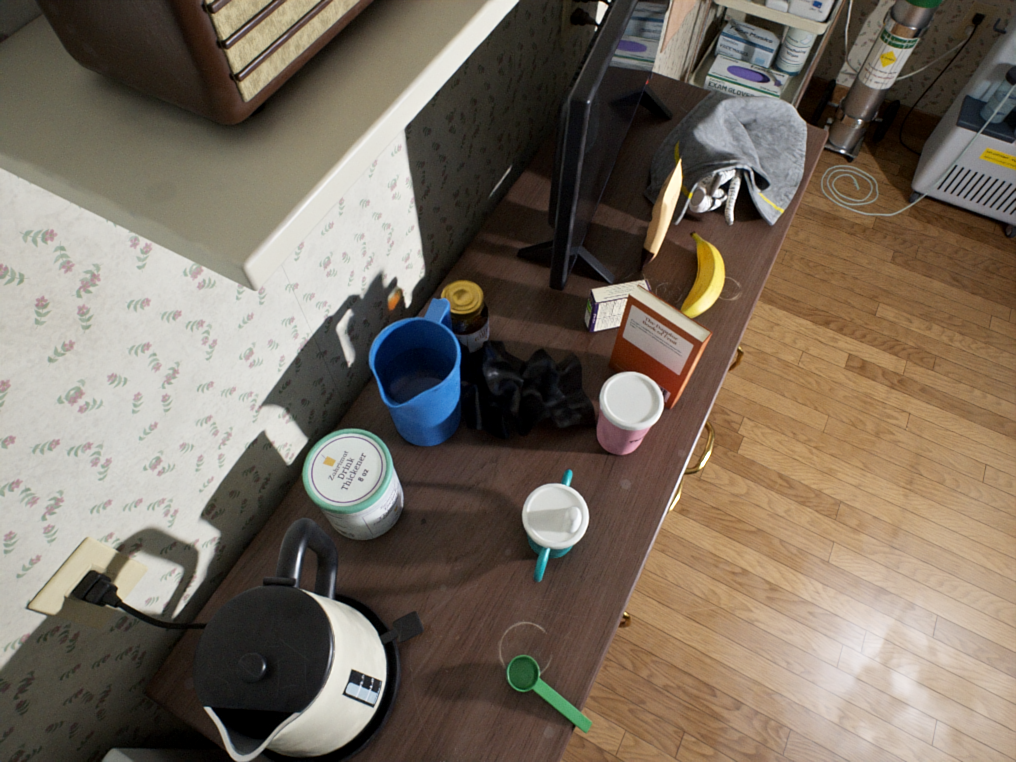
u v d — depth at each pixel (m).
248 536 0.874
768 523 1.678
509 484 0.877
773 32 2.367
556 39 1.106
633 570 0.825
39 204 0.429
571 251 0.929
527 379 0.937
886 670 1.514
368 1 0.365
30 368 0.474
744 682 1.497
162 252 0.538
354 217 0.776
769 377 1.887
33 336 0.465
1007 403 1.857
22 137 0.331
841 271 2.078
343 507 0.732
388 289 0.937
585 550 0.836
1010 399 1.863
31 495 0.523
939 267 2.091
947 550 1.651
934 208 2.214
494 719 0.742
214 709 0.573
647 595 1.588
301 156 0.328
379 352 0.806
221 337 0.650
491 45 0.904
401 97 0.351
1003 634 1.556
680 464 0.895
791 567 1.625
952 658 1.529
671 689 1.488
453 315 0.896
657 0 0.977
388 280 0.925
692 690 1.488
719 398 1.851
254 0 0.291
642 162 1.174
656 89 1.270
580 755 1.423
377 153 0.351
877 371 1.902
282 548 0.627
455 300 0.901
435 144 0.880
